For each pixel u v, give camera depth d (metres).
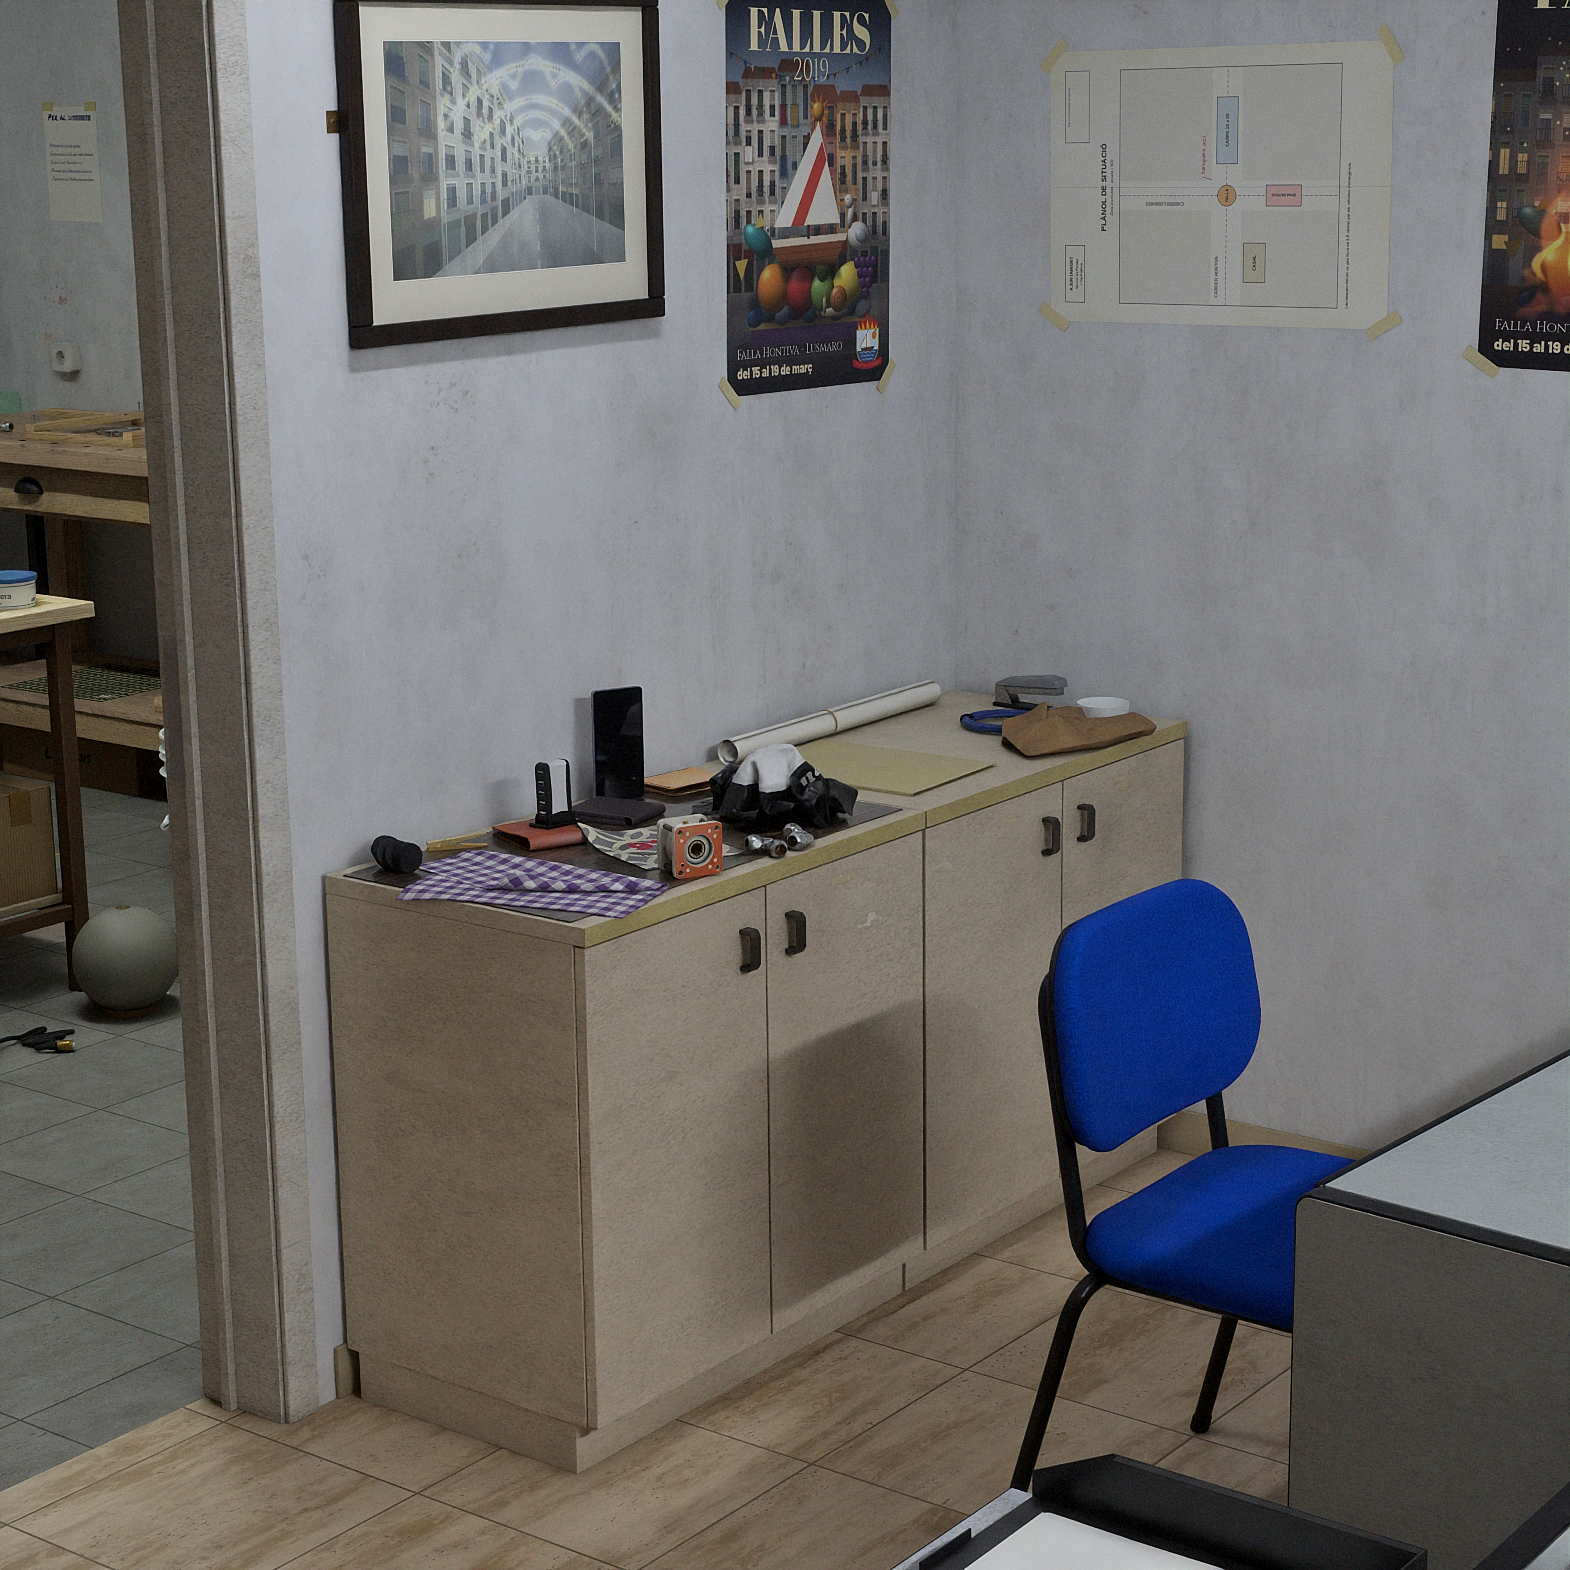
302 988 3.969
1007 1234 4.674
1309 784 4.746
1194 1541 2.360
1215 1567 2.327
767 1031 4.035
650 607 4.443
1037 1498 2.446
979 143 4.889
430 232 3.961
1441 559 4.536
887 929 4.230
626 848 4.060
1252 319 4.649
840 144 4.664
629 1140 3.823
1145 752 4.747
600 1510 3.791
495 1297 3.916
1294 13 4.512
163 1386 4.170
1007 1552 2.354
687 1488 3.847
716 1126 3.968
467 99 3.984
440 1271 3.971
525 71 4.066
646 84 4.257
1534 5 4.286
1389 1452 2.782
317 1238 4.054
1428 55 4.397
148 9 3.665
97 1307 4.443
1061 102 4.781
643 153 4.281
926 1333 4.310
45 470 7.435
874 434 4.839
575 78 4.147
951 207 4.928
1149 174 4.710
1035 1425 3.527
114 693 7.674
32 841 5.901
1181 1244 3.455
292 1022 3.946
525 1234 3.860
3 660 8.397
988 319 4.943
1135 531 4.850
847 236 4.709
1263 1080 4.903
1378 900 4.711
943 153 4.890
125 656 8.174
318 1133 4.029
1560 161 4.306
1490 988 4.624
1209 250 4.671
